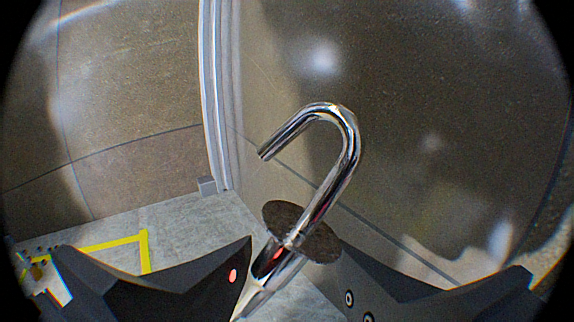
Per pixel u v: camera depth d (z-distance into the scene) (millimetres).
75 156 271
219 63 371
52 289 118
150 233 341
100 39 223
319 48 153
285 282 81
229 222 392
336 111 72
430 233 108
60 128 225
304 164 216
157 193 428
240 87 313
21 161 146
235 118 364
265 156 90
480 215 75
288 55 190
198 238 346
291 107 210
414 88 99
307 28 157
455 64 72
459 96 76
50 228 233
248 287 85
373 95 126
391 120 120
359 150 68
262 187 331
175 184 449
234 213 418
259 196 354
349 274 69
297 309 230
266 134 273
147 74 326
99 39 221
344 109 71
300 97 193
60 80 189
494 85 55
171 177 438
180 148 428
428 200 107
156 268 268
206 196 467
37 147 182
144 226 356
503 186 61
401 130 115
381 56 110
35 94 144
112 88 289
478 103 67
